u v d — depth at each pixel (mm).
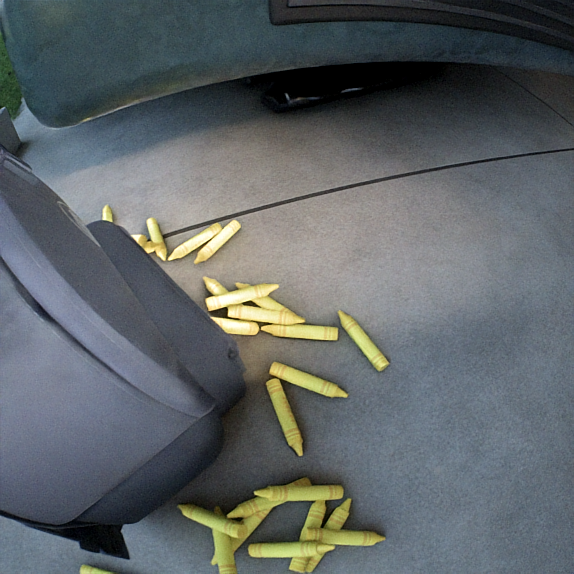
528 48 427
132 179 643
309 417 391
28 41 229
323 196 598
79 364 146
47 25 225
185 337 278
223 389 340
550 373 404
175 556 292
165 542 300
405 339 445
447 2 338
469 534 297
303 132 718
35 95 282
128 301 213
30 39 228
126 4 249
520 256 524
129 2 248
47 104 296
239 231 554
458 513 314
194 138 717
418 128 739
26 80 264
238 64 359
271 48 352
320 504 320
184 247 517
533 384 398
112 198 613
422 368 422
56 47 249
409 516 319
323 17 329
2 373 117
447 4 337
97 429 154
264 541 308
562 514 288
